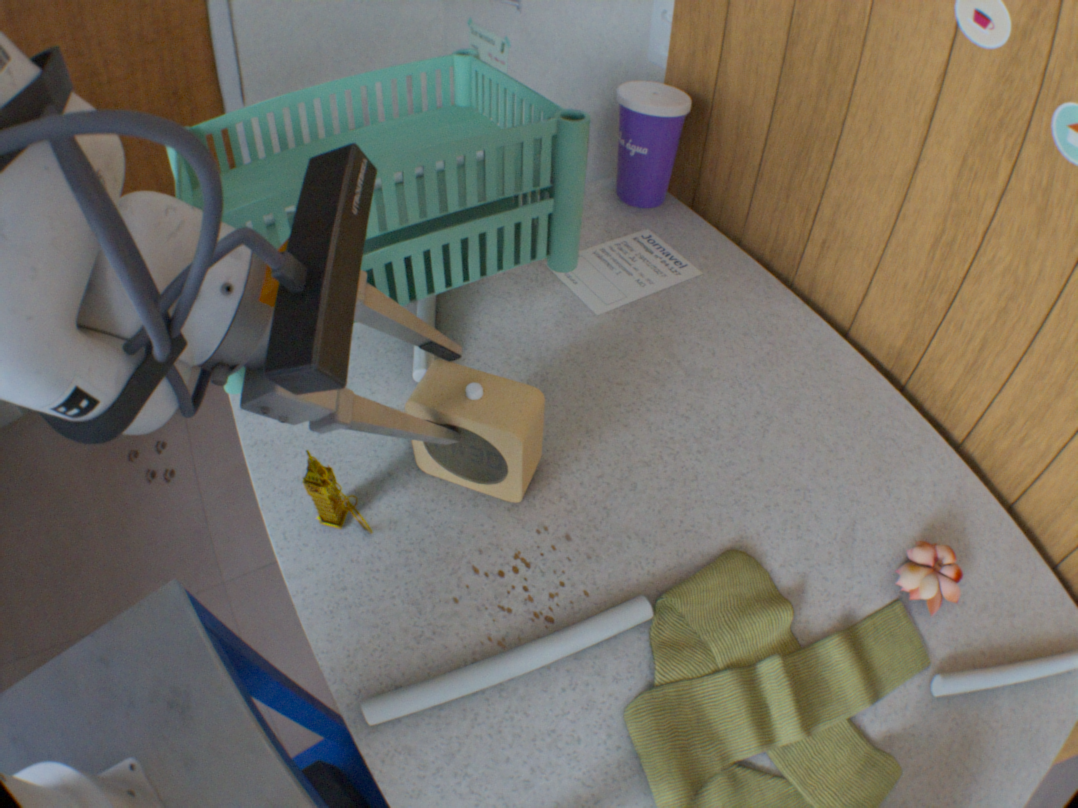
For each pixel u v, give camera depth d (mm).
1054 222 358
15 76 115
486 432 419
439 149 408
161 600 374
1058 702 323
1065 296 372
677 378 572
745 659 386
